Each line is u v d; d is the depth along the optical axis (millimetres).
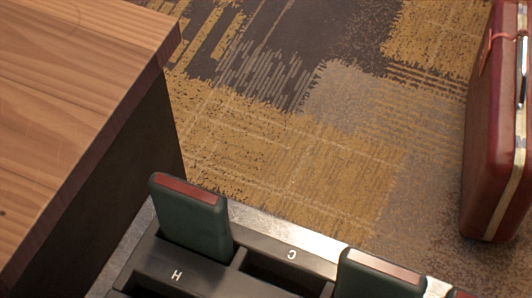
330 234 1688
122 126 765
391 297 506
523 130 1428
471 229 1597
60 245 752
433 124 1843
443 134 1826
